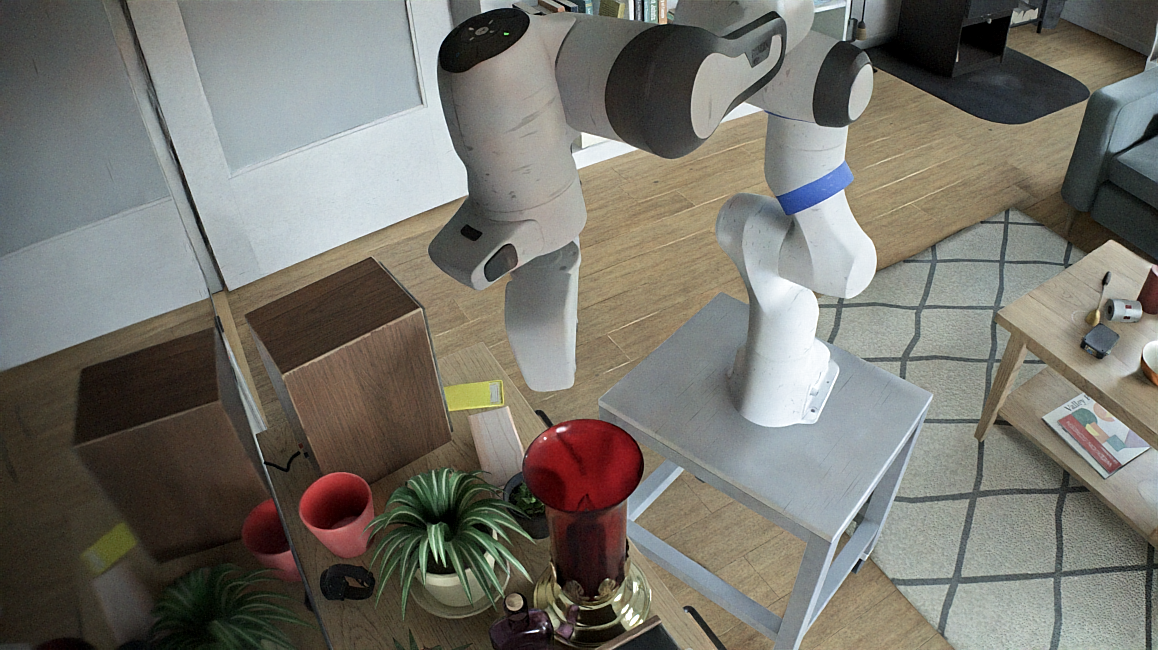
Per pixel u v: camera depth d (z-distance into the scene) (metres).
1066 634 1.526
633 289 2.567
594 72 0.567
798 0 0.774
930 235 2.699
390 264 2.759
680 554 1.581
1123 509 1.609
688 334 1.528
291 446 1.319
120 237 0.361
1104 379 1.533
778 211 1.143
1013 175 2.988
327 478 1.145
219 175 2.444
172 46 2.135
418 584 1.093
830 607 1.672
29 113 0.236
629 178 3.089
